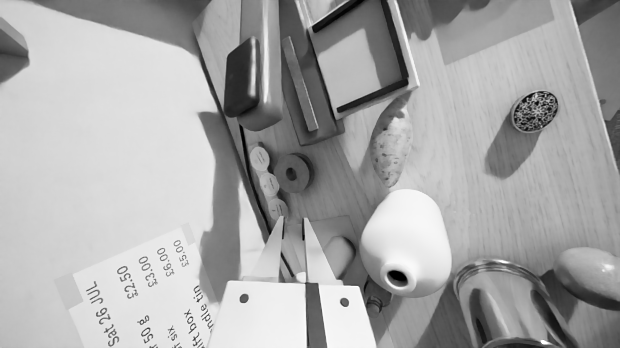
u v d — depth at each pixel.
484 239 0.285
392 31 0.240
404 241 0.209
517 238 0.268
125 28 0.359
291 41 0.308
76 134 0.274
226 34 0.415
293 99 0.327
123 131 0.318
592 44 0.678
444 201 0.298
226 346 0.115
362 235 0.245
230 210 0.436
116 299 0.262
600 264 0.205
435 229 0.215
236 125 0.452
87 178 0.272
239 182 0.474
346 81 0.283
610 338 0.247
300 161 0.370
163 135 0.365
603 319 0.246
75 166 0.266
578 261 0.216
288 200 0.428
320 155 0.374
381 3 0.240
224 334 0.121
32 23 0.267
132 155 0.319
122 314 0.263
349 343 0.123
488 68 0.248
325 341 0.118
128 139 0.320
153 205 0.325
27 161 0.235
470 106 0.263
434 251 0.201
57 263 0.234
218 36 0.425
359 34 0.264
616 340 0.244
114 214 0.284
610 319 0.243
